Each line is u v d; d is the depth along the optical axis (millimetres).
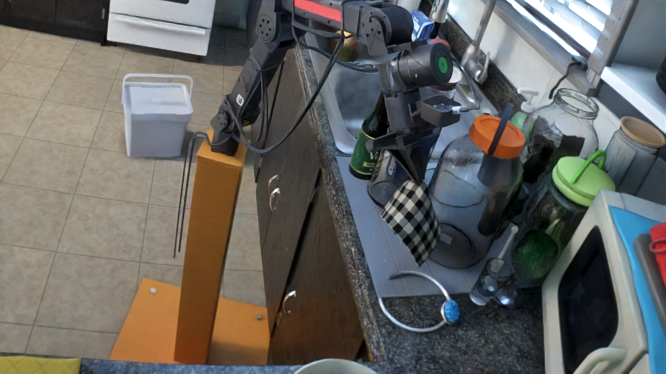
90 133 2200
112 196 1904
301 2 905
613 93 1165
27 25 2803
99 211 1808
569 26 1522
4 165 1826
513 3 1750
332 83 1519
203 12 2944
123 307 1468
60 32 2873
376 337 713
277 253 1504
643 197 1006
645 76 854
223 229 1160
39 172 1869
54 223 1673
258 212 1921
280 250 1472
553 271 832
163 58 3021
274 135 1839
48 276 1465
